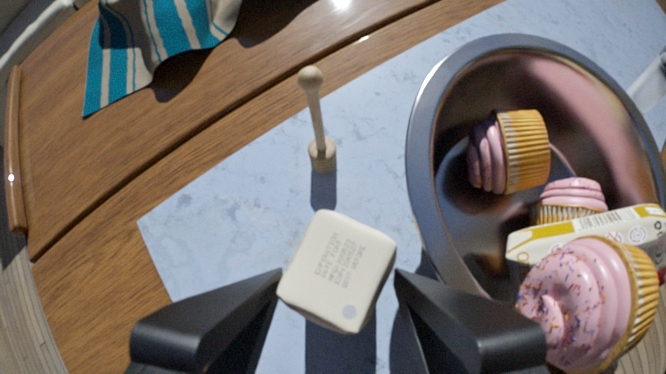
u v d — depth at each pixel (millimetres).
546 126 231
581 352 83
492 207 228
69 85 299
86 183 253
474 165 201
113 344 207
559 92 201
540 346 61
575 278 92
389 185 238
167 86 282
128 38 309
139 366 63
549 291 102
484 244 219
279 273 135
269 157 251
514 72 197
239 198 241
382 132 253
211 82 279
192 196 244
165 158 256
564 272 97
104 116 277
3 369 758
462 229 224
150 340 65
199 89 277
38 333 855
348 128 256
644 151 156
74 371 197
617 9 312
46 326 867
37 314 882
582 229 139
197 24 279
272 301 125
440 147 229
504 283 208
